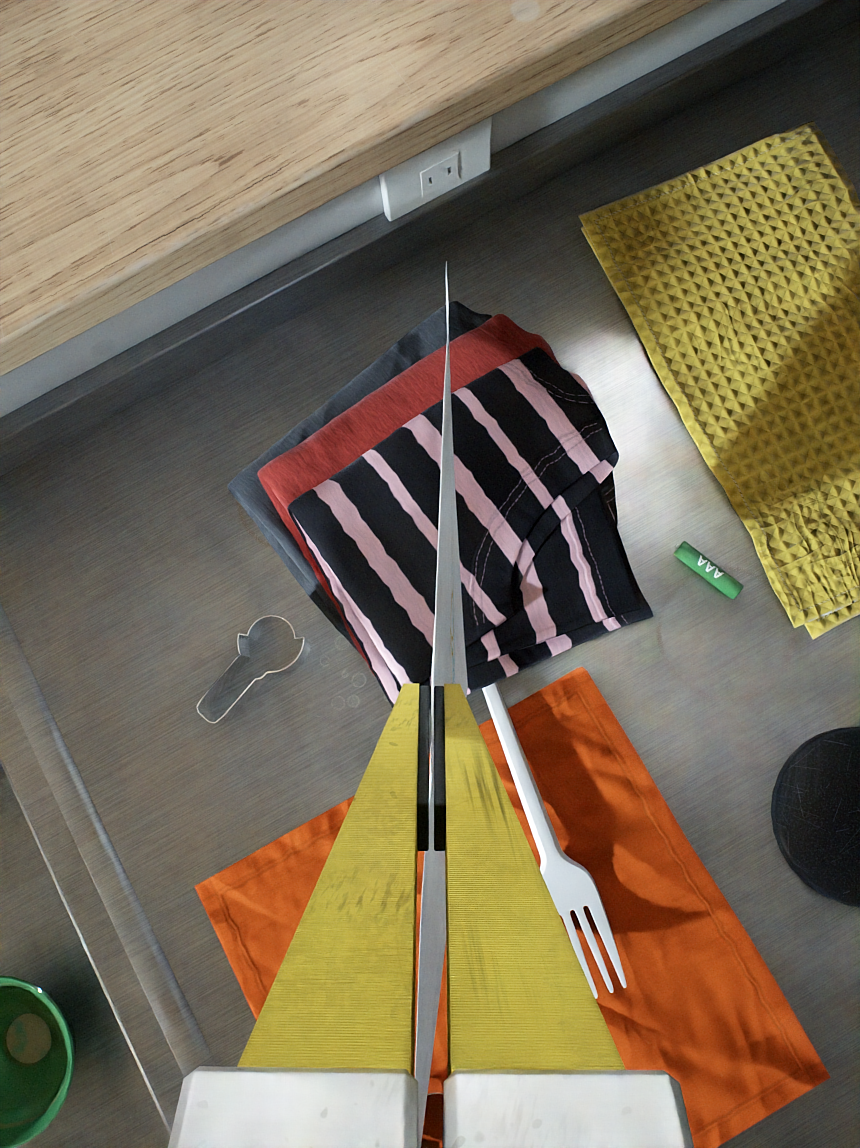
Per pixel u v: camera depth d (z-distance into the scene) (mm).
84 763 544
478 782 156
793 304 571
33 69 460
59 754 542
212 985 517
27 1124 644
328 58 452
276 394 580
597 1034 113
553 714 534
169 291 518
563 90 536
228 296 551
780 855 514
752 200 580
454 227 588
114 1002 516
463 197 561
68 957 706
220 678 525
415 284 590
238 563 561
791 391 560
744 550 547
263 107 449
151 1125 681
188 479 573
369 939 126
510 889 134
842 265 570
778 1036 496
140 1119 682
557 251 589
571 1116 100
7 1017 689
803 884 511
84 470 578
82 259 438
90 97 455
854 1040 495
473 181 557
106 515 571
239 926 521
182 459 576
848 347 561
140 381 562
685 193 587
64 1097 632
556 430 542
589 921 512
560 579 540
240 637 531
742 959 505
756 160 588
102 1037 694
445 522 232
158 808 537
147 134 449
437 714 175
